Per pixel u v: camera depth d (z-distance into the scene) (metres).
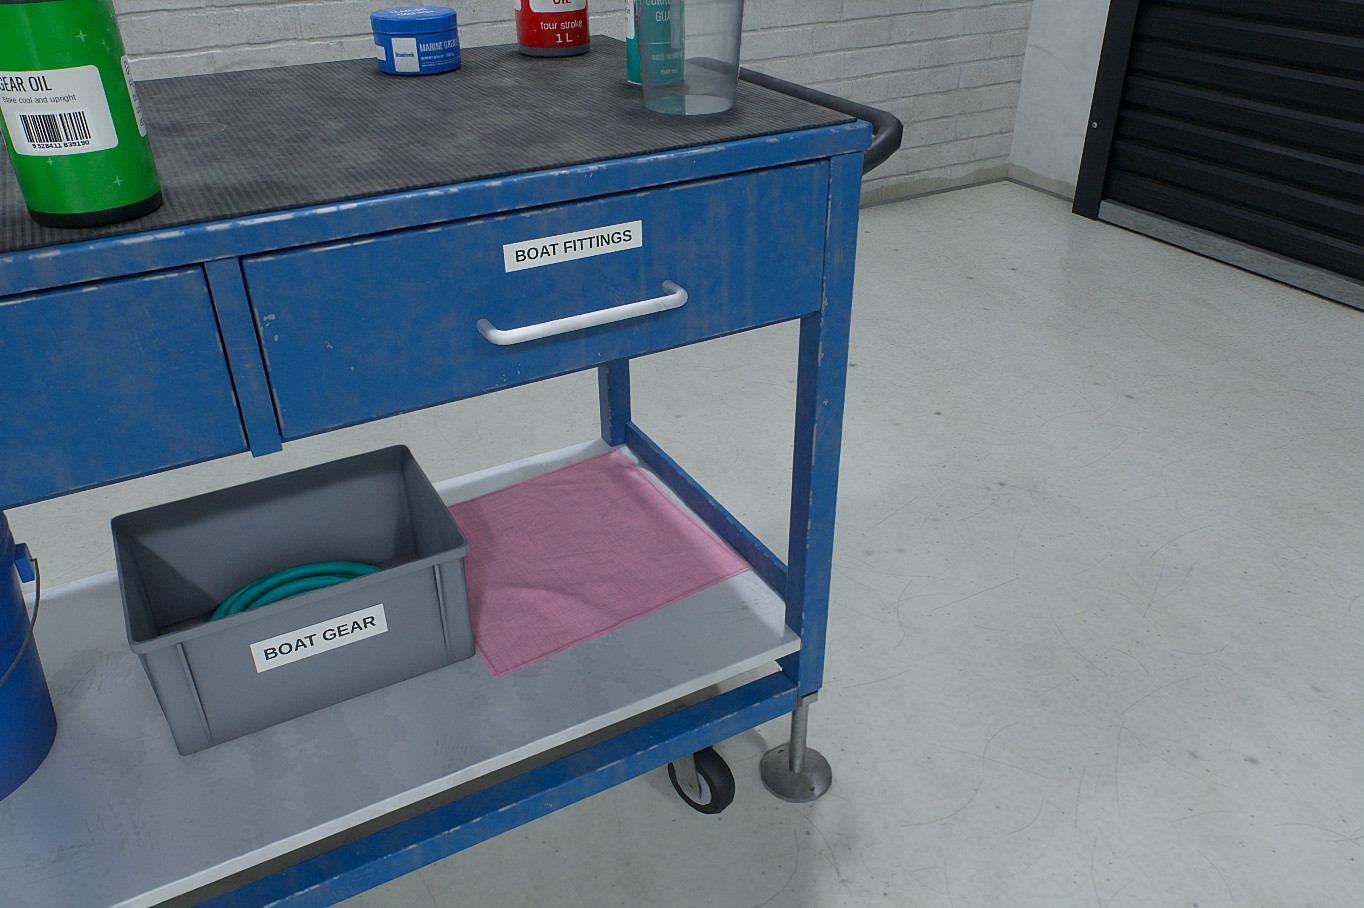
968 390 2.477
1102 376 2.531
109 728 1.198
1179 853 1.356
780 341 2.727
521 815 1.212
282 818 1.085
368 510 1.416
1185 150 3.198
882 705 1.591
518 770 1.490
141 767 1.147
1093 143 3.451
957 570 1.878
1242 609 1.775
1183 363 2.586
